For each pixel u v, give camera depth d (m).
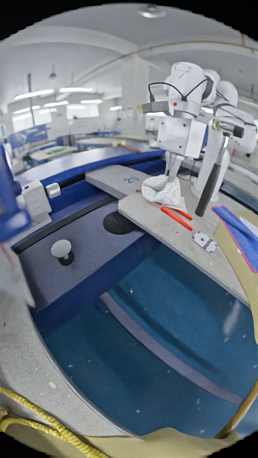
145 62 1.617
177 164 0.282
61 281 0.300
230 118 0.251
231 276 0.225
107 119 8.670
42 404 0.058
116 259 0.378
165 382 0.529
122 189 0.509
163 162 1.116
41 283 0.289
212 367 0.551
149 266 1.210
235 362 0.523
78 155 0.811
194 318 0.862
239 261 0.249
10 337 0.126
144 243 0.468
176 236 0.303
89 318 0.867
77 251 0.368
